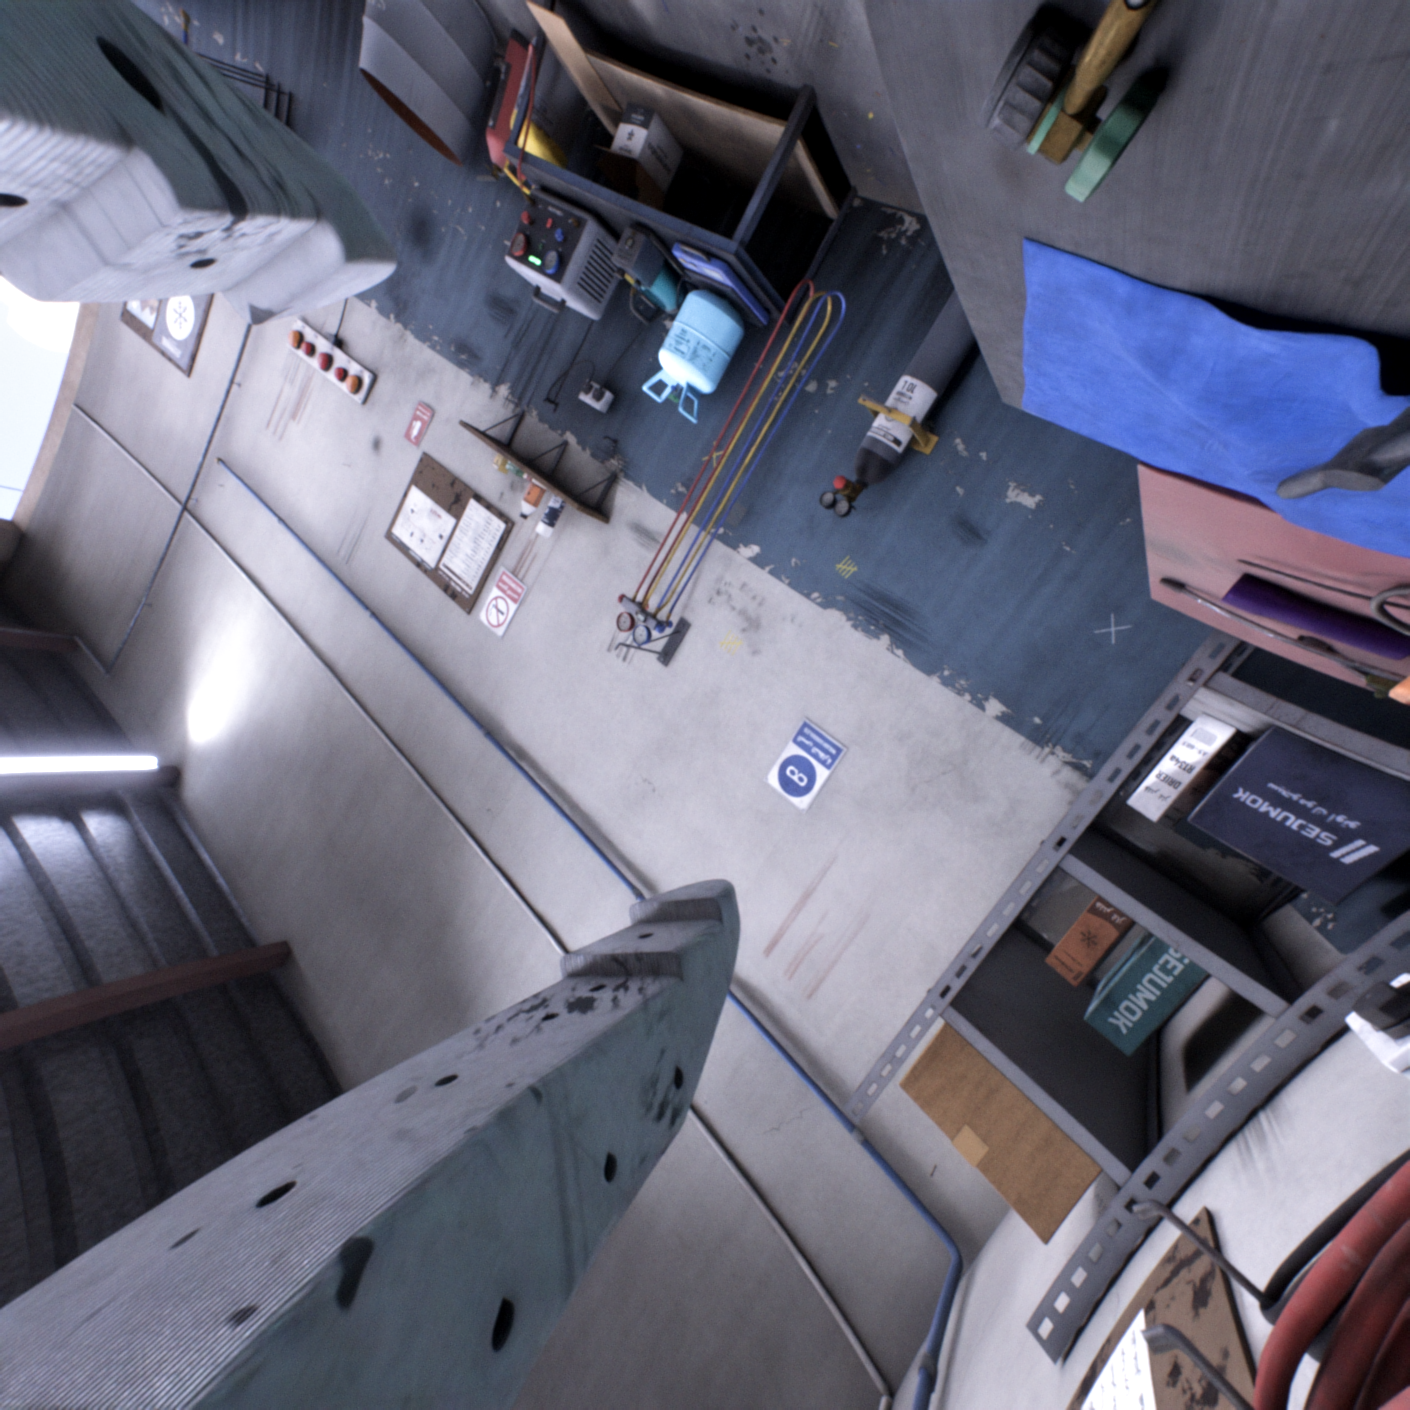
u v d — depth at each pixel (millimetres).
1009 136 359
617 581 3094
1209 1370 663
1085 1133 1261
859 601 2520
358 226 53
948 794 2309
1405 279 388
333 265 52
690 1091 62
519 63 3377
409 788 3665
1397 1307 662
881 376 2557
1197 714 1747
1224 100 343
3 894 3892
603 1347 2786
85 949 3777
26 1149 3184
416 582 3782
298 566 4344
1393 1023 880
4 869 4002
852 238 2665
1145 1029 1467
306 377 4447
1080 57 333
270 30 4610
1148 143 371
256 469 4654
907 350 2517
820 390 2674
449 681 3587
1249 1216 1026
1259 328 431
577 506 2975
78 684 5455
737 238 2401
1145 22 333
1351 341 423
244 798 4405
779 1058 2525
